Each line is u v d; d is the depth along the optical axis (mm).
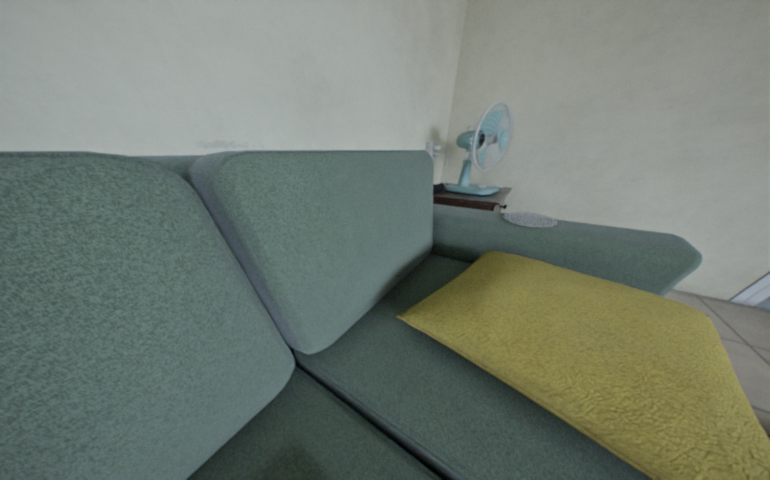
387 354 356
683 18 695
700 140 794
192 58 322
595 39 804
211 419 217
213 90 353
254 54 382
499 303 330
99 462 154
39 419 129
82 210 130
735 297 947
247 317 232
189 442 205
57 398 133
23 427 124
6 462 122
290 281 268
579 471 224
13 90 225
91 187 132
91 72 258
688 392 216
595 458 232
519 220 580
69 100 253
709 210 866
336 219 299
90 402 145
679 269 423
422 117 940
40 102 239
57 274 125
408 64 743
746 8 636
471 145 931
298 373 339
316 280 299
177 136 336
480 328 300
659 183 900
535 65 918
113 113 281
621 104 849
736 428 194
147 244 155
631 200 970
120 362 153
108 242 140
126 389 158
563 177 1056
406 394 300
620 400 216
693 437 189
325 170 275
